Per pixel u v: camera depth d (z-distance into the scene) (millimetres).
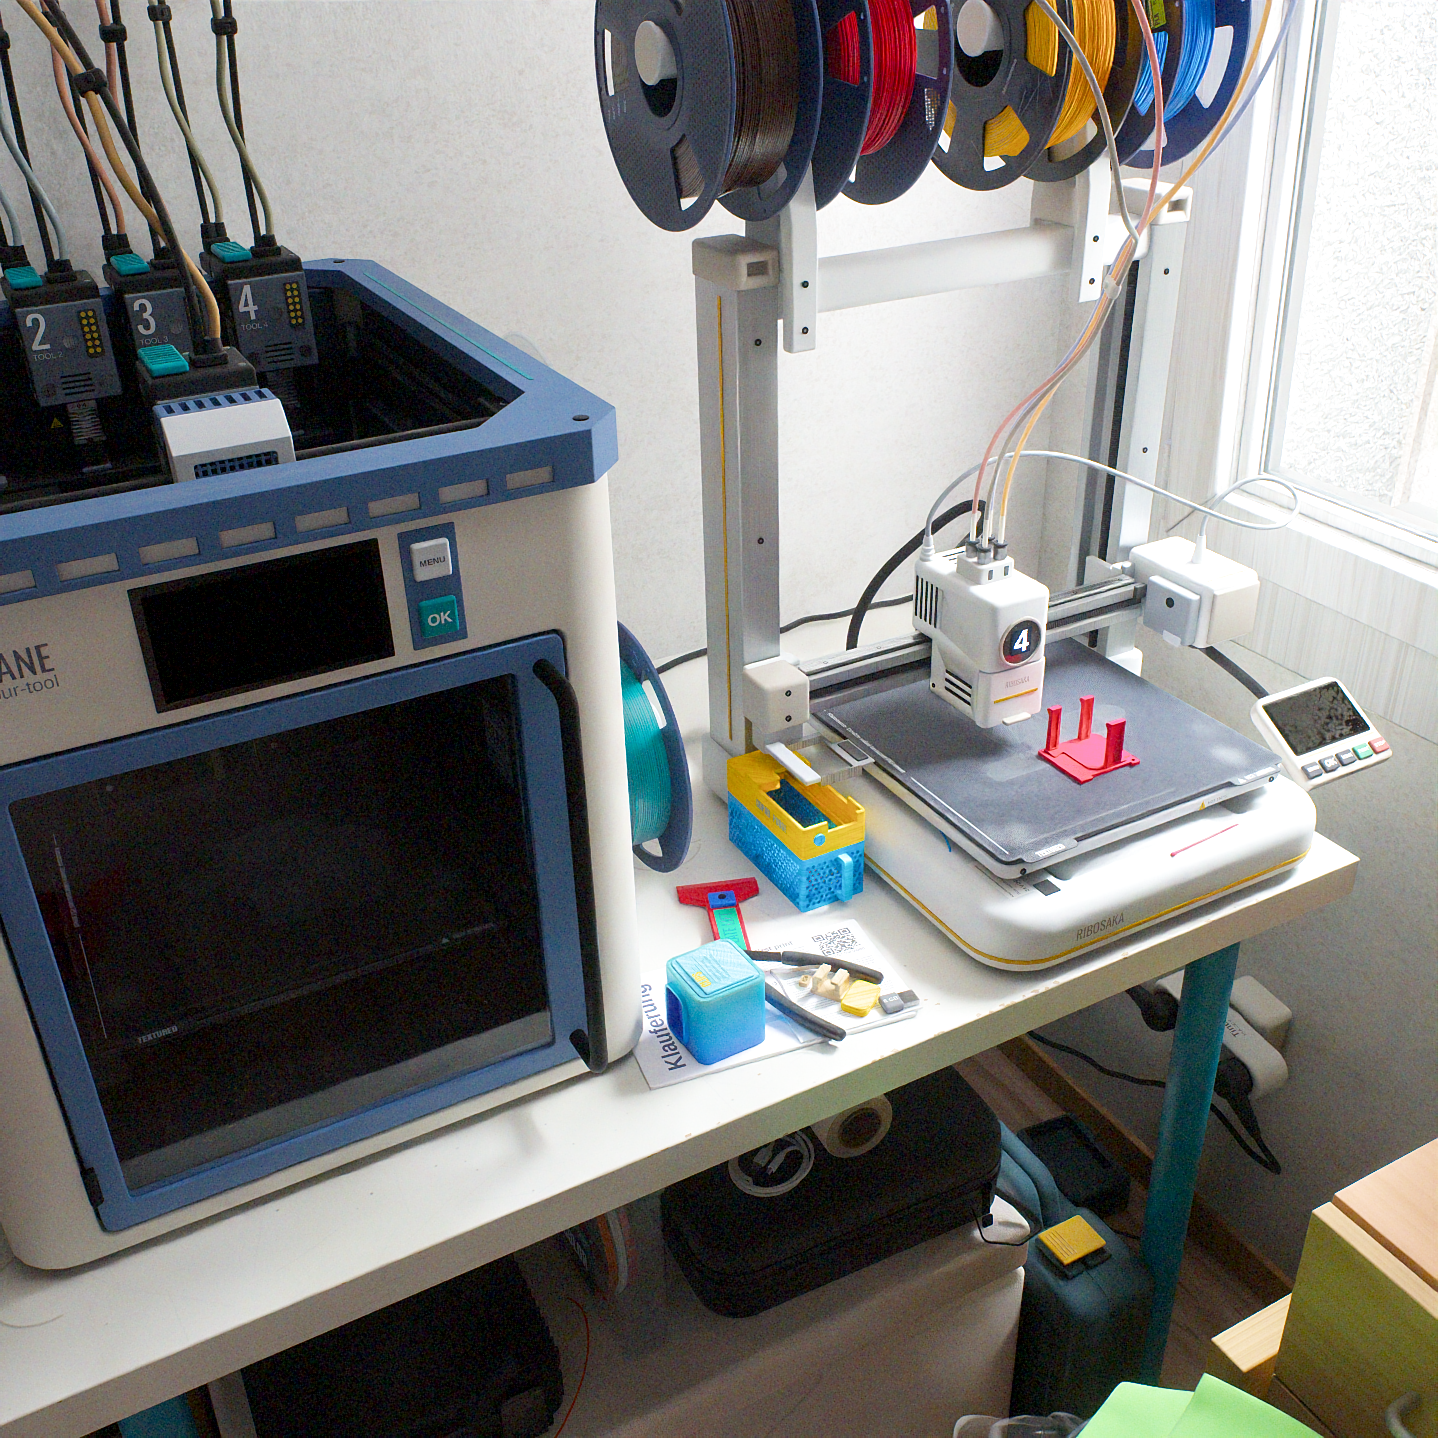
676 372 1374
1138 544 1301
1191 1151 1318
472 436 748
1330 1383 1061
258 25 1086
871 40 910
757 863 1162
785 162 961
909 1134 1302
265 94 1107
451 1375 1145
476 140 1196
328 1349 1169
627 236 1293
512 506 757
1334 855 1156
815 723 1216
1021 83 1031
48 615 668
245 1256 841
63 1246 818
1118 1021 1794
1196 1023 1248
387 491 716
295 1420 1112
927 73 1119
